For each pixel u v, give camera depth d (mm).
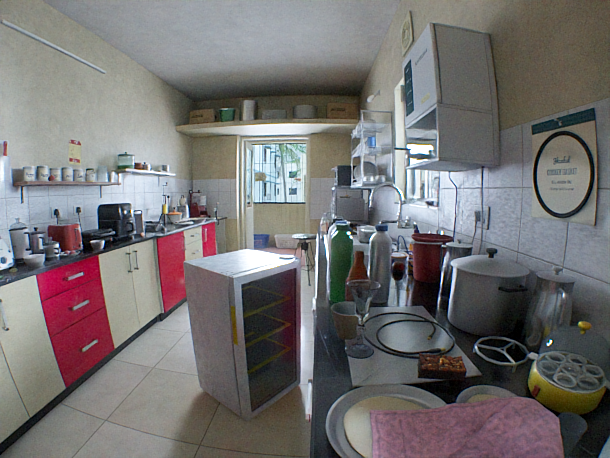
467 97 805
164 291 2501
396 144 2211
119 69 2277
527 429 243
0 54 969
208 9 1821
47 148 1572
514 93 708
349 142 4205
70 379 1258
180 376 1701
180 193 3968
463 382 470
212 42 2381
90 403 1253
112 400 1332
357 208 3315
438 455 294
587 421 278
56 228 1508
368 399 444
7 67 1057
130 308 2007
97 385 1433
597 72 376
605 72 354
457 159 836
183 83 3368
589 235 460
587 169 453
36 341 1059
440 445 314
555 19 453
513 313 622
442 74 799
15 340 920
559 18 438
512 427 258
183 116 3878
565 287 464
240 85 3638
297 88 3833
